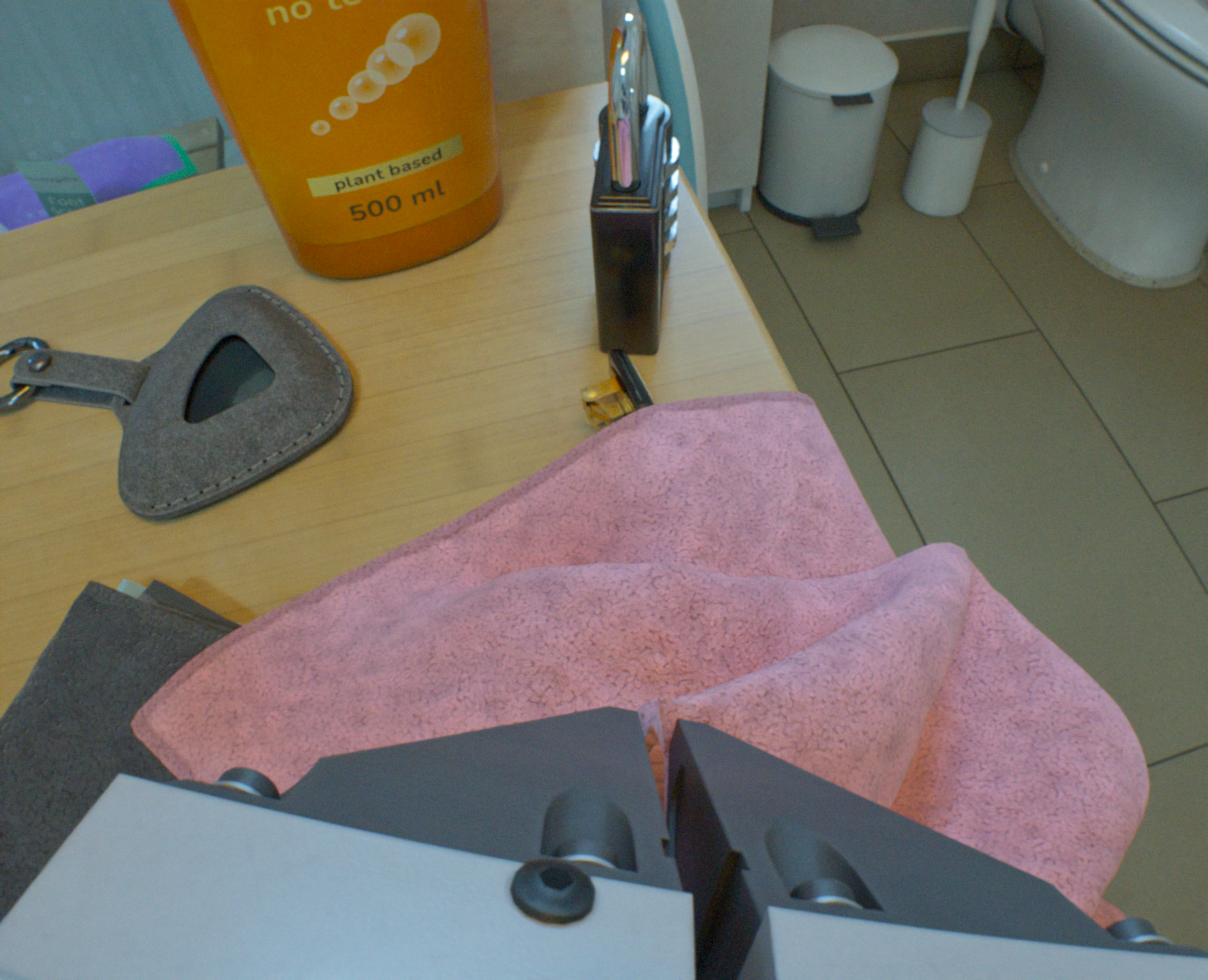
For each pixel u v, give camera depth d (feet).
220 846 0.207
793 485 0.722
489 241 0.940
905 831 0.307
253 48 0.682
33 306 0.970
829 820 0.308
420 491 0.792
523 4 1.059
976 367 4.013
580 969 0.191
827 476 0.740
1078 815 0.532
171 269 0.972
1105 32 3.323
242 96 0.727
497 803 0.271
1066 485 3.668
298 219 0.851
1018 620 0.641
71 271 0.992
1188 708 3.143
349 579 0.719
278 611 0.682
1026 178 4.566
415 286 0.917
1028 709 0.597
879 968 0.200
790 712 0.462
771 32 4.699
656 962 0.195
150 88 4.226
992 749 0.589
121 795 0.216
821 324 4.216
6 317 0.967
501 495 0.745
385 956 0.186
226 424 0.795
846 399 3.990
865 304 4.255
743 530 0.681
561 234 0.935
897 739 0.498
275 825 0.217
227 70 0.704
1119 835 0.529
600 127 0.757
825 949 0.204
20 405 0.896
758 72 3.871
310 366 0.828
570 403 0.824
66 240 1.022
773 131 4.236
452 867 0.214
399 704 0.590
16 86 4.022
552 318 0.877
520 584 0.621
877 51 3.915
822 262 4.414
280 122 0.748
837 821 0.308
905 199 4.575
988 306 4.185
